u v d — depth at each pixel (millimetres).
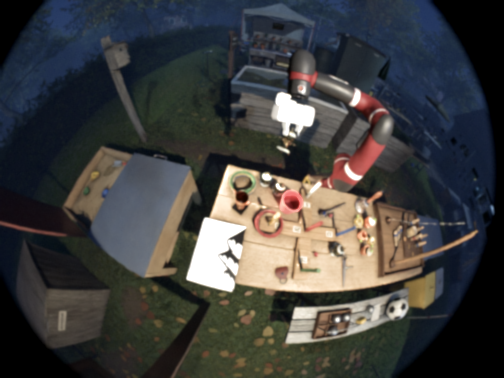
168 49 4434
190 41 5313
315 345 633
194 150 1928
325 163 1933
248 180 817
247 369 529
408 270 395
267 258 586
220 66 4178
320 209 730
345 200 764
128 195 873
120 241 686
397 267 455
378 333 488
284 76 1977
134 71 3258
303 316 602
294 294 1011
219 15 29330
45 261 368
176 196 913
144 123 2251
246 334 785
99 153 1134
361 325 457
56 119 1518
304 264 547
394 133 1426
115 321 638
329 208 733
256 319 878
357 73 2472
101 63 2147
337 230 637
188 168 1033
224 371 505
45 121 1228
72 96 1755
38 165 1237
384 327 507
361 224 635
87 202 893
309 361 521
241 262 573
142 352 499
